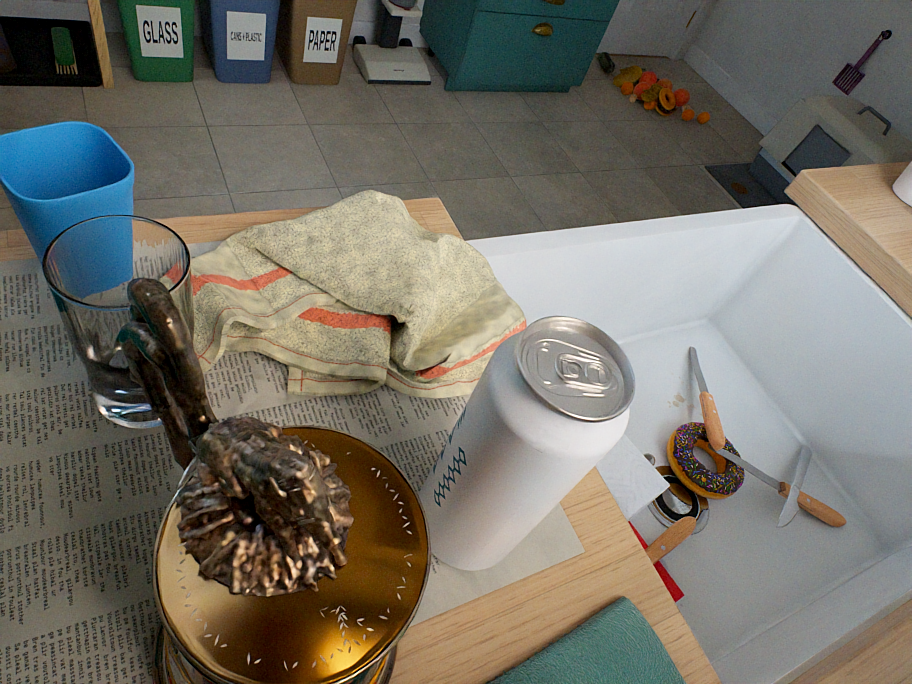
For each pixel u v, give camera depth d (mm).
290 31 2095
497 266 624
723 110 3138
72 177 381
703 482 748
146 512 331
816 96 2497
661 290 835
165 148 1835
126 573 311
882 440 786
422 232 505
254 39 2028
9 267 402
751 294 917
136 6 1804
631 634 351
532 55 2457
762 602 701
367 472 231
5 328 375
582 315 794
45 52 1950
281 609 194
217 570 194
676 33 3254
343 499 220
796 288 854
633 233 698
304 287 436
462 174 2167
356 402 410
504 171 2250
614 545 397
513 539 319
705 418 809
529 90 2677
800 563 749
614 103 2846
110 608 299
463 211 2037
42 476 328
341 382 410
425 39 2568
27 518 314
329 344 421
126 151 1783
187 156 1840
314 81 2249
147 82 2007
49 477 329
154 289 212
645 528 720
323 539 181
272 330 414
